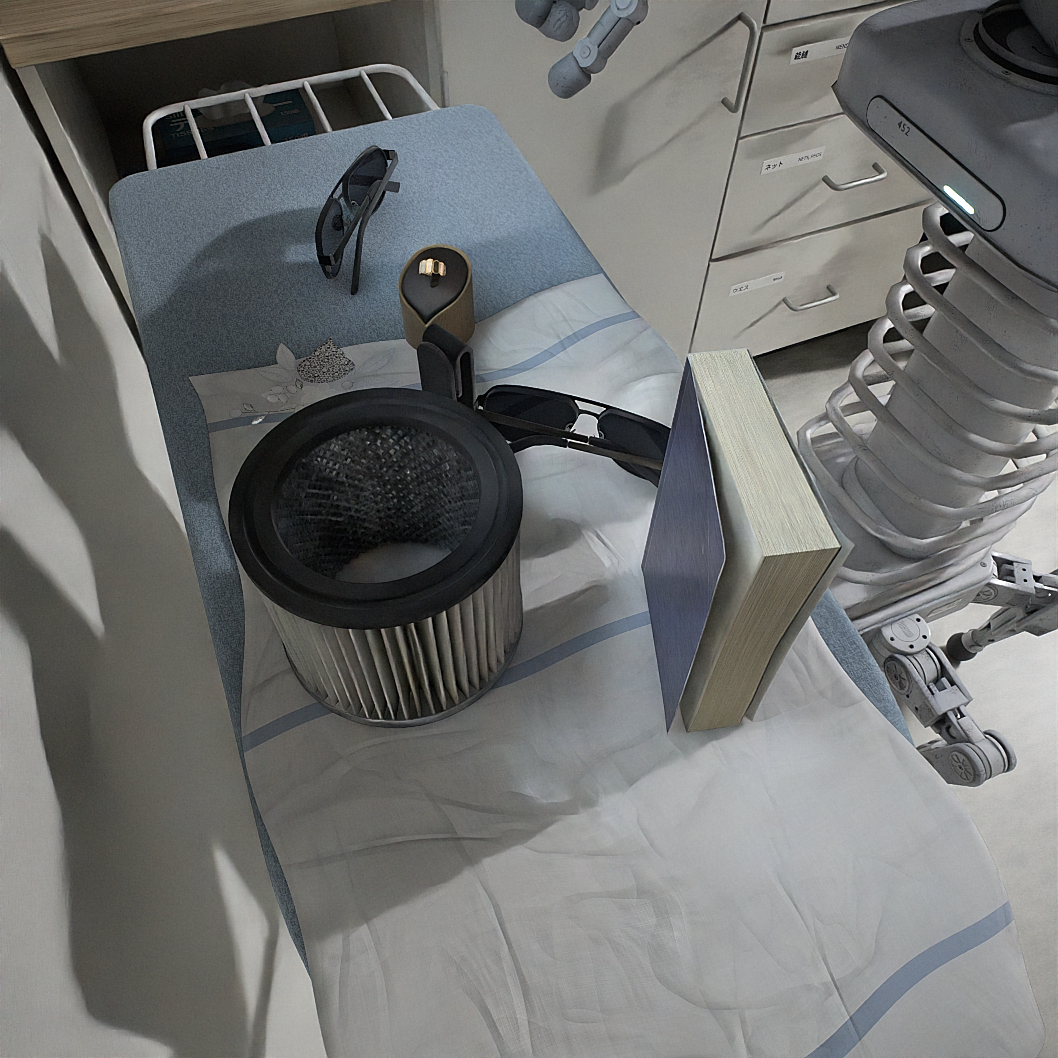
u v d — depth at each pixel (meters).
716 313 1.537
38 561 0.462
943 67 0.647
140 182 0.749
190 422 0.596
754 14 1.098
